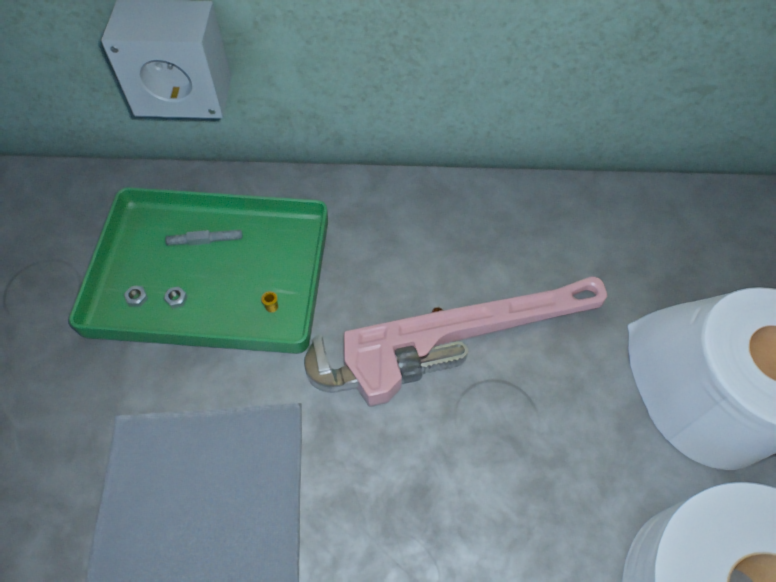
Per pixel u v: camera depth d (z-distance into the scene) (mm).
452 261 581
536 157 634
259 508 464
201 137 621
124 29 472
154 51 473
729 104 569
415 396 512
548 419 504
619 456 489
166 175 630
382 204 614
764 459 489
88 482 474
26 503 466
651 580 395
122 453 482
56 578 440
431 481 478
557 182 631
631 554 442
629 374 525
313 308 537
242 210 601
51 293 558
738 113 578
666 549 398
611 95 563
